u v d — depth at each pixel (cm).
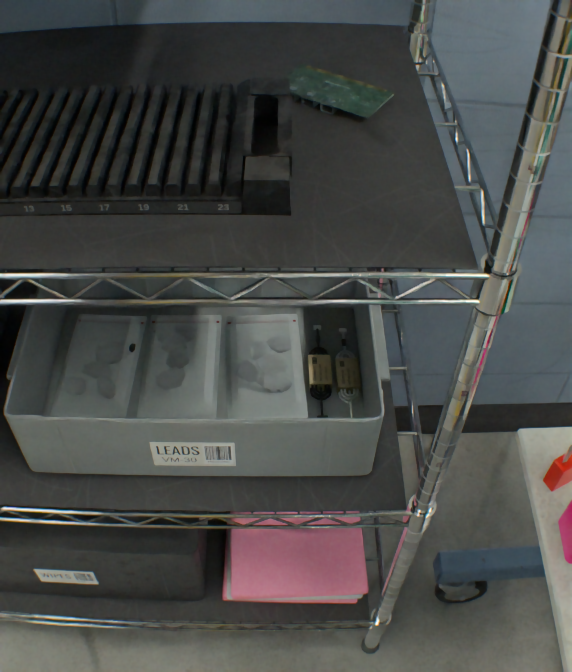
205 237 58.2
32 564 105.4
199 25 85.0
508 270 55.8
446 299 58.5
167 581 109.3
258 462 85.0
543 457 82.5
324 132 68.8
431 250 57.7
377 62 79.1
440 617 130.6
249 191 58.6
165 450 82.8
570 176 108.3
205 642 126.7
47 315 94.9
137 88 69.0
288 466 85.7
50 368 96.2
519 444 84.7
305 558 118.1
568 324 133.9
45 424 78.9
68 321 102.9
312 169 64.7
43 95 68.1
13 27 88.2
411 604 132.5
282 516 85.0
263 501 85.9
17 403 82.4
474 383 66.5
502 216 52.8
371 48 81.5
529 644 126.5
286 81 68.8
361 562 117.7
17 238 57.9
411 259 57.0
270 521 122.6
